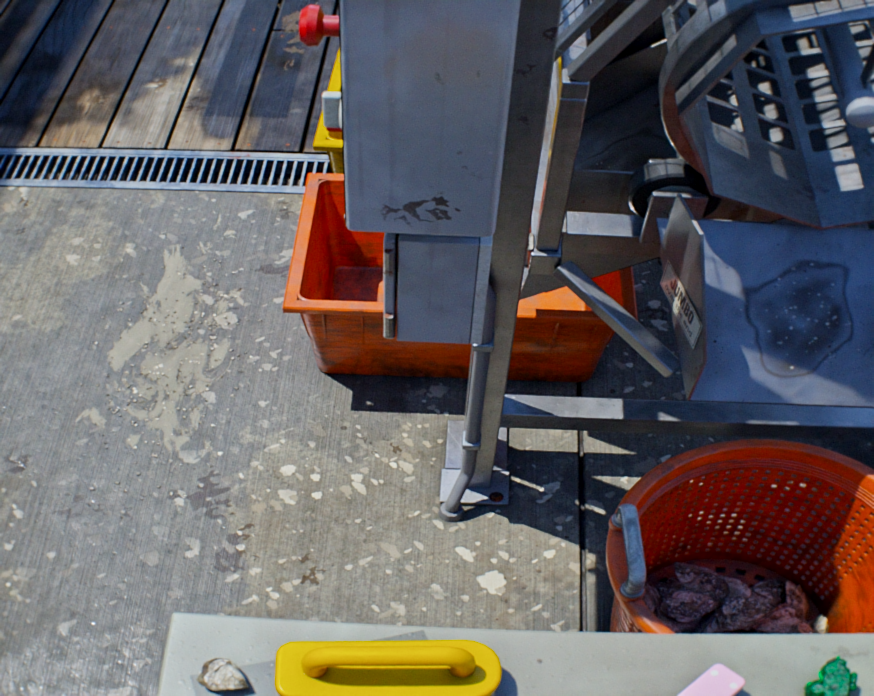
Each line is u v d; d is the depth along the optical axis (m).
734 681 0.956
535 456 2.164
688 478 1.764
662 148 1.995
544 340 2.151
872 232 1.603
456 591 1.965
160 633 1.889
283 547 2.015
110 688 1.813
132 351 2.309
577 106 1.393
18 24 3.130
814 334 1.608
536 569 1.999
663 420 2.030
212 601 1.936
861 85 1.286
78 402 2.219
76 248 2.508
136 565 1.978
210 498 2.080
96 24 3.125
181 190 2.652
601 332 2.121
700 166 1.461
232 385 2.259
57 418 2.191
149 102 2.872
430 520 2.063
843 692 0.948
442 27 0.944
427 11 0.930
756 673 0.992
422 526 2.054
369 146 1.064
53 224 2.559
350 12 0.934
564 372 2.250
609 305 1.631
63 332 2.340
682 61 1.374
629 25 1.278
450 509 2.041
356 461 2.146
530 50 1.267
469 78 0.990
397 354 2.211
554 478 2.131
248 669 0.986
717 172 1.535
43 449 2.140
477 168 1.082
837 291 1.606
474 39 0.953
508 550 2.024
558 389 2.274
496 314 1.670
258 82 2.936
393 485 2.112
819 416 2.041
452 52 0.966
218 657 0.993
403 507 2.080
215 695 0.967
